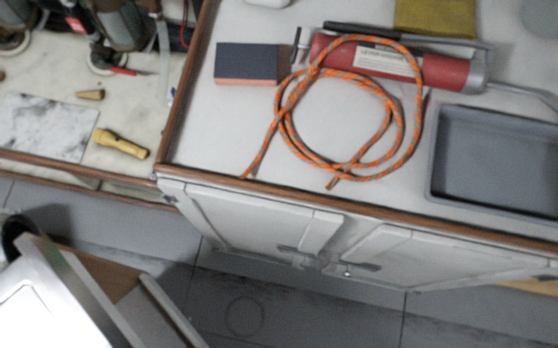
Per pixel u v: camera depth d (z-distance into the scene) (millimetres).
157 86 1336
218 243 1290
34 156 1251
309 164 710
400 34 726
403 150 722
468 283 1001
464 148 719
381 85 757
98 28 1308
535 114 741
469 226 685
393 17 798
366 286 1552
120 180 1242
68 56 1366
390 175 709
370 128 733
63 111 1307
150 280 1383
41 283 765
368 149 722
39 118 1301
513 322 1518
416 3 789
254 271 1567
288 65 768
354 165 696
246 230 992
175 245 1593
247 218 851
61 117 1302
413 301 1538
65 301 697
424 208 693
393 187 703
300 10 802
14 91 1326
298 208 700
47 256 733
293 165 714
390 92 753
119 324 795
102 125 1298
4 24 1201
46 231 1607
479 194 696
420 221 661
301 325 1513
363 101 748
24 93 1328
